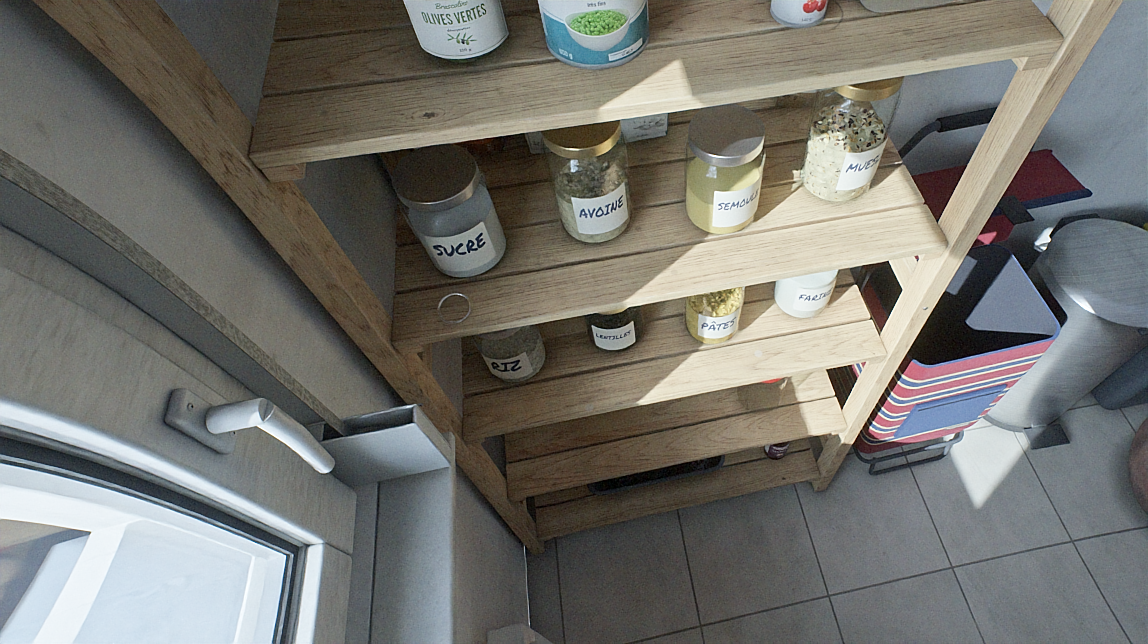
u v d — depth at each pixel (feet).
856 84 2.559
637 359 3.798
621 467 4.573
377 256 3.231
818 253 2.923
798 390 4.894
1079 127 4.607
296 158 1.846
